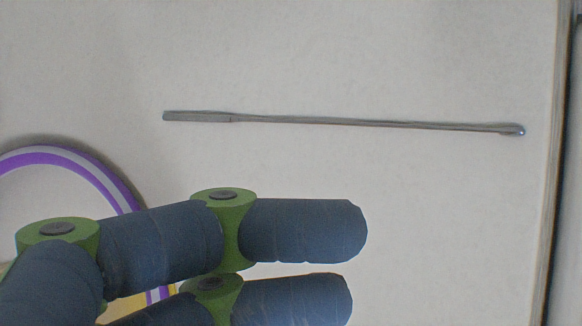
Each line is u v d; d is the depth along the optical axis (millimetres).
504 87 270
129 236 117
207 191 139
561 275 418
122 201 348
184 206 128
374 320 299
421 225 288
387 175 295
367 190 299
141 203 359
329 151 307
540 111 263
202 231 126
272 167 321
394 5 291
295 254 131
